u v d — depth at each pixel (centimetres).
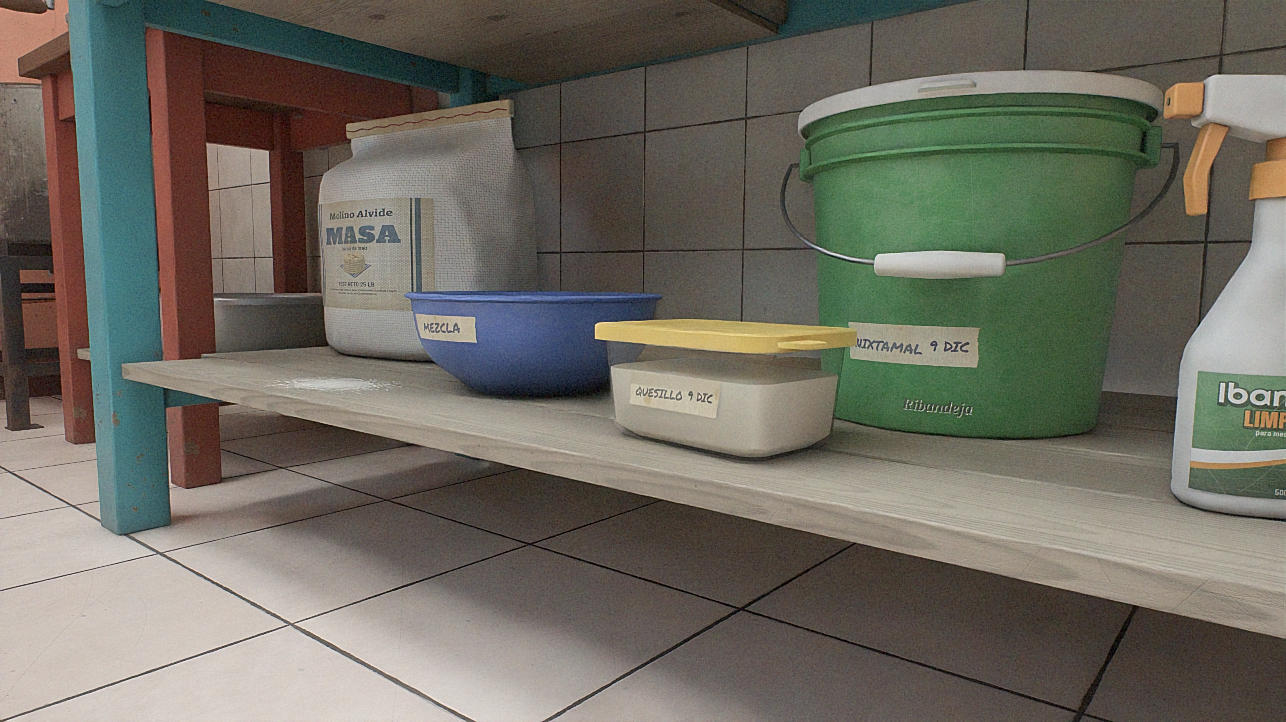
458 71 150.9
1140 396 86.2
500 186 113.2
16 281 179.3
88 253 108.2
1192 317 90.9
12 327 179.3
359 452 163.2
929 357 61.9
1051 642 80.2
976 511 42.4
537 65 131.1
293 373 98.6
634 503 128.3
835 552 106.1
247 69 137.1
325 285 120.9
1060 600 90.8
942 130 58.9
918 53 107.7
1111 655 77.5
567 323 75.2
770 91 121.9
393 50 140.0
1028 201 58.4
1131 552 36.1
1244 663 76.1
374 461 155.4
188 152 130.0
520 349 75.2
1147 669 74.8
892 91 59.5
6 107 185.4
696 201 131.8
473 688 70.1
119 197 106.5
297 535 110.8
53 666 73.2
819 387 55.2
